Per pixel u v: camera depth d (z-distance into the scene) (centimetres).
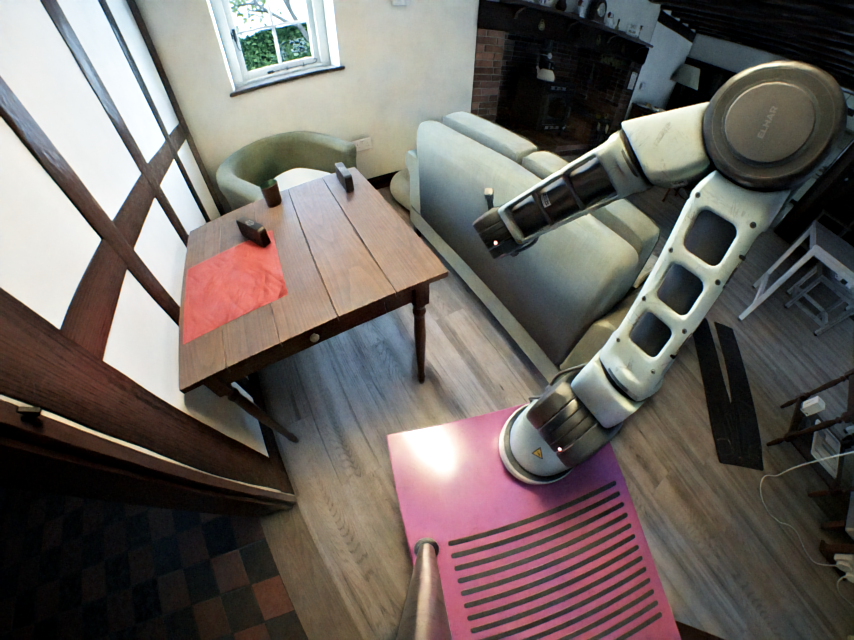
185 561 78.7
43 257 27.3
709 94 268.7
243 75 138.6
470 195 116.0
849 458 91.6
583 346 96.5
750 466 100.7
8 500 72.1
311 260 81.0
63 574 61.7
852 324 165.1
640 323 31.2
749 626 58.2
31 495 77.0
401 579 86.3
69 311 30.8
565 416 41.3
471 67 188.9
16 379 19.1
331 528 97.1
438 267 79.4
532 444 51.9
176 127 105.4
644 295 28.5
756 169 14.9
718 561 77.1
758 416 117.5
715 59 236.8
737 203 17.5
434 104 203.6
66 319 29.8
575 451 39.6
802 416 99.1
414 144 225.4
